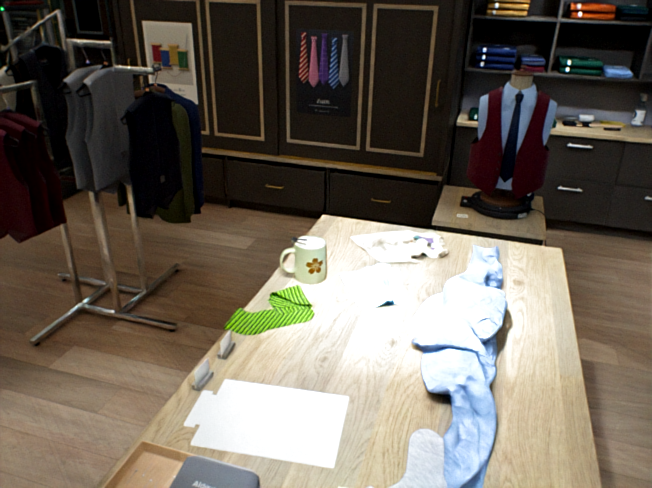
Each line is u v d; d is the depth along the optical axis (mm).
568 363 1363
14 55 4079
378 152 4038
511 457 1090
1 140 2318
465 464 1046
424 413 1195
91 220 4327
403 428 1154
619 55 4094
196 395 1231
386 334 1457
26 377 2645
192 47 4098
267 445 1103
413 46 3657
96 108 2399
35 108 2649
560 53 4204
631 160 3949
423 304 1544
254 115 4179
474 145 2912
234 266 3697
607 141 3944
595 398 2599
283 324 1484
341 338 1437
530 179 2851
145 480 1014
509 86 2762
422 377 1303
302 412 1188
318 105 4024
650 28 3689
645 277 3684
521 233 2806
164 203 2730
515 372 1327
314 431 1139
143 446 1070
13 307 3190
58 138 2970
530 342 1439
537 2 4109
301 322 1495
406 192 4058
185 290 3403
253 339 1424
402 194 4075
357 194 4184
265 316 1516
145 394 2556
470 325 1319
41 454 2226
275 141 4217
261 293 1631
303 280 1683
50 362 2750
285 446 1101
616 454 2292
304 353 1376
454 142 4274
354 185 4160
